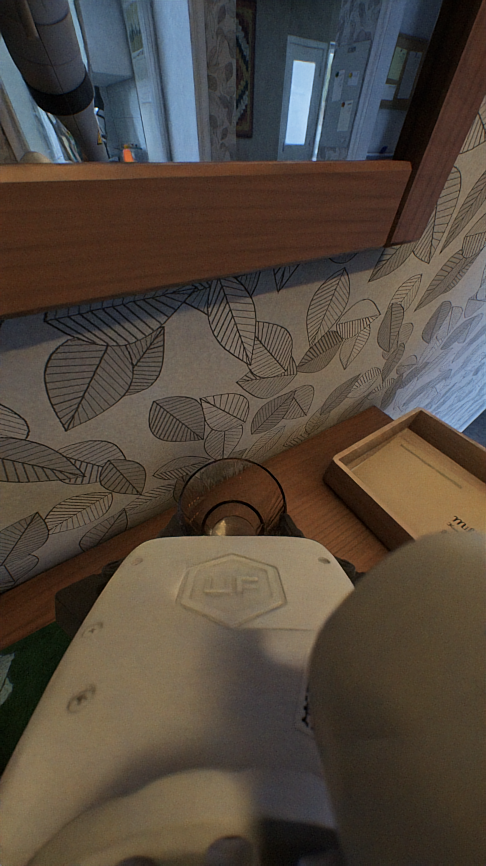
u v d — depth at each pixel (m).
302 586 0.094
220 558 0.111
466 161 0.186
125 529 0.277
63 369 0.138
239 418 0.250
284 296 0.181
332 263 0.184
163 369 0.170
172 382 0.180
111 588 0.093
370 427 0.382
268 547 0.122
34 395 0.139
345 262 0.189
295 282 0.178
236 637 0.070
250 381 0.223
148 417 0.190
